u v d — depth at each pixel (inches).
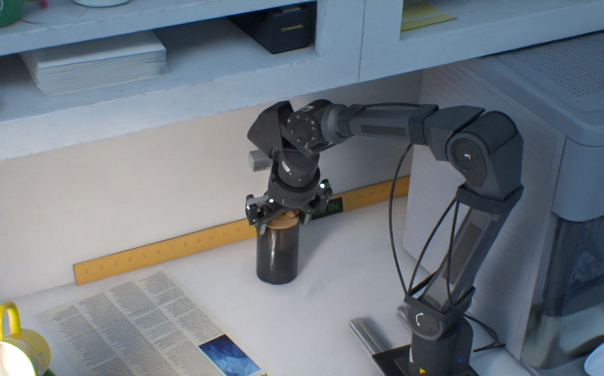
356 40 53.94
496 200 51.16
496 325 64.38
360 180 76.36
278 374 61.68
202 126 67.07
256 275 69.63
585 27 61.75
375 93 72.77
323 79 54.20
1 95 48.75
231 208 71.76
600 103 55.52
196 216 70.62
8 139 47.19
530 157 57.47
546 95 55.73
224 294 67.81
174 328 64.77
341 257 71.68
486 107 60.02
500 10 59.49
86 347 63.01
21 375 50.47
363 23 53.64
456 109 52.97
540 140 56.39
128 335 64.06
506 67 58.43
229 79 51.35
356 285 69.12
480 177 50.55
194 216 70.54
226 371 61.69
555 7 60.13
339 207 75.98
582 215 55.99
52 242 66.03
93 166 64.63
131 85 50.08
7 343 46.28
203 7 49.55
